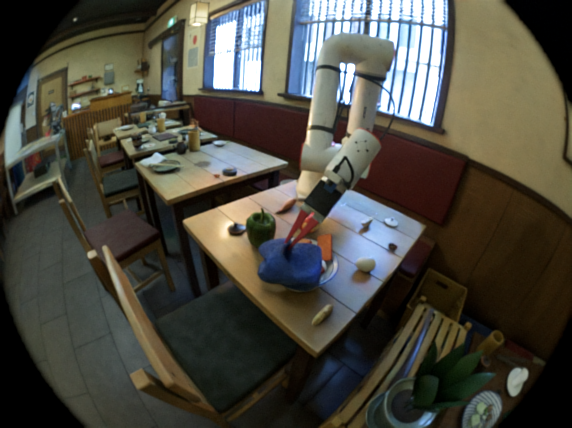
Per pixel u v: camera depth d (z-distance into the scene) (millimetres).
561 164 572
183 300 1250
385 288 1003
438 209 1176
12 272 879
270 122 1909
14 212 1566
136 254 989
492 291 1052
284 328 471
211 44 2344
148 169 1120
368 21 1134
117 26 3324
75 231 672
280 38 1578
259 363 602
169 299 1237
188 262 1105
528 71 554
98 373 706
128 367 808
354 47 593
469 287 1172
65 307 950
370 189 1466
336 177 472
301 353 529
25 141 2671
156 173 1079
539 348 709
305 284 491
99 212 1898
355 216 874
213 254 633
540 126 628
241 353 624
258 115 1985
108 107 3123
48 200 1954
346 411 475
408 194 1288
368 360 1019
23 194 1584
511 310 951
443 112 1020
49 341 682
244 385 535
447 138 1058
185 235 1033
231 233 723
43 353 569
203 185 994
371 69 628
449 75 911
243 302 797
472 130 941
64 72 2917
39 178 1980
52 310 880
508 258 946
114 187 1449
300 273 488
